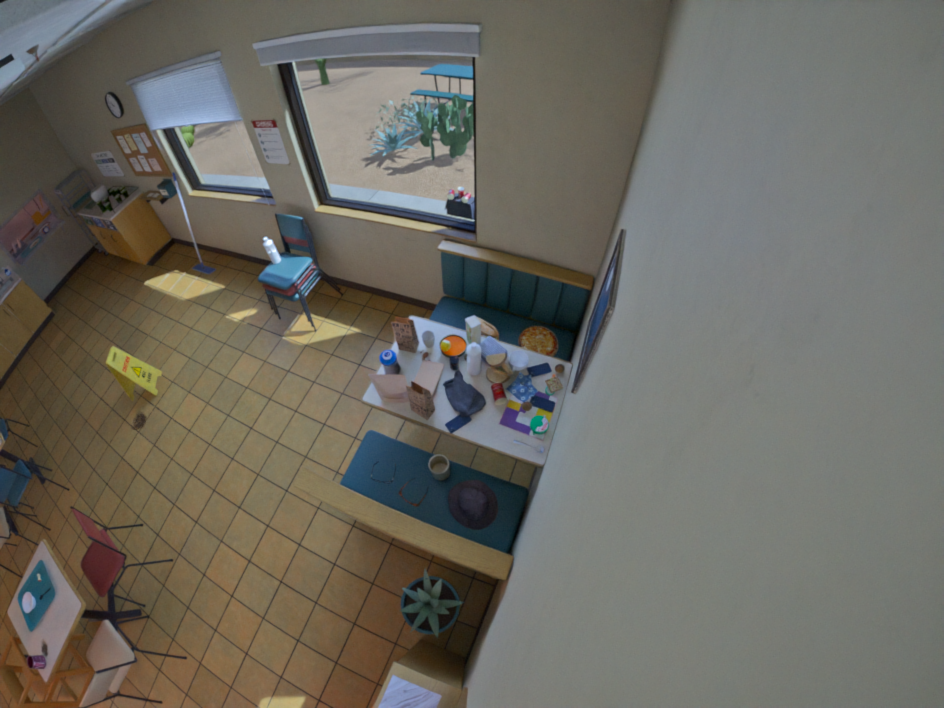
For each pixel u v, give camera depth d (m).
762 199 0.245
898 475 0.080
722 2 0.376
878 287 0.109
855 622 0.072
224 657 1.887
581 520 0.609
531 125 1.822
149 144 2.902
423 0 1.407
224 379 3.186
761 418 0.191
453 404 2.160
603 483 0.554
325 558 2.348
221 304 3.735
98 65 2.109
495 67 1.616
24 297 3.268
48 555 1.506
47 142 3.178
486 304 2.980
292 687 1.824
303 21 1.623
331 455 2.785
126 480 2.589
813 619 0.092
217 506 2.523
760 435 0.187
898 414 0.087
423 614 1.779
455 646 2.030
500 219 2.437
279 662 1.916
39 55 1.088
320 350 3.346
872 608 0.068
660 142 0.877
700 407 0.291
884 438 0.092
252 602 2.138
